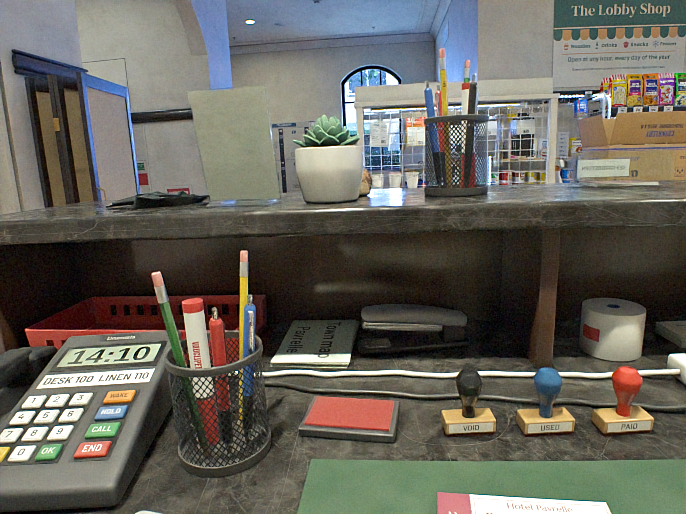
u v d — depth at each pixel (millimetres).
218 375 340
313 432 405
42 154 2103
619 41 3979
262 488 344
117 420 378
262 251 693
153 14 4315
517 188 638
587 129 1901
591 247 648
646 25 3928
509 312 627
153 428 403
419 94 2111
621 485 321
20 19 2050
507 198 499
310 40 7574
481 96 2088
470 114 526
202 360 376
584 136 1949
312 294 701
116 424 370
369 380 510
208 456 354
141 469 369
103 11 4349
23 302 611
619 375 380
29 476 325
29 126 2116
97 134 2136
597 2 3927
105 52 4434
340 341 605
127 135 2451
